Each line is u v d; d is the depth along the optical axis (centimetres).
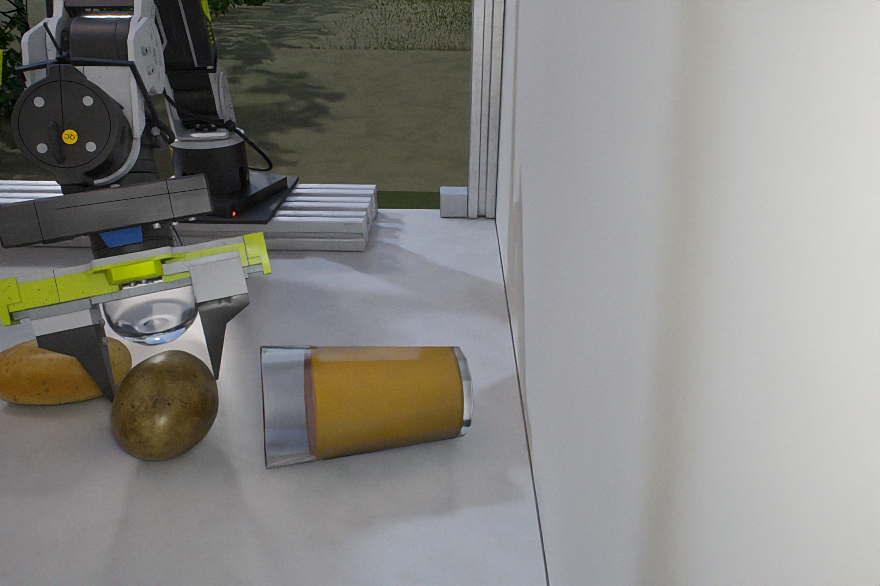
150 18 49.9
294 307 72.1
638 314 21.8
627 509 22.8
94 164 42.0
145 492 47.0
